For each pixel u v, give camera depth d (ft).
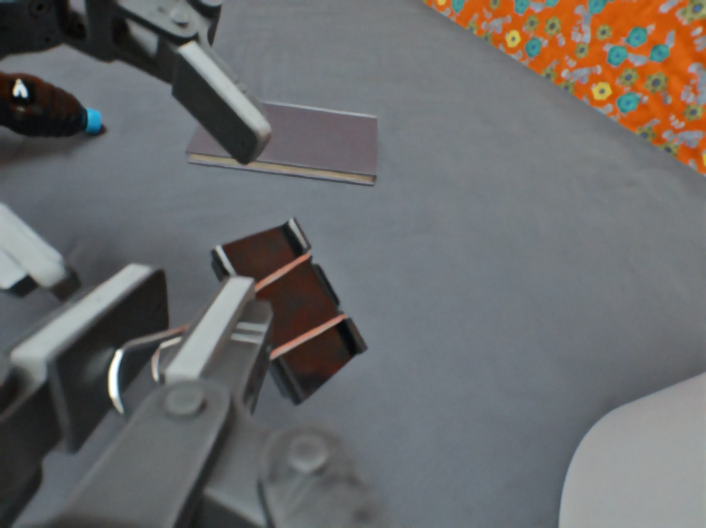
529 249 1.237
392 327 1.013
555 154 1.562
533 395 0.950
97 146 1.272
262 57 1.725
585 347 1.049
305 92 1.604
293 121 1.391
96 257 1.028
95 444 0.777
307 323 0.381
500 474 0.836
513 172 1.460
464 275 1.143
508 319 1.071
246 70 1.648
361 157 1.320
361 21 2.063
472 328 1.041
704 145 1.560
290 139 1.330
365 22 2.062
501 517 0.789
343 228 1.193
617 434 0.767
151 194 1.179
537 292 1.139
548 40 1.854
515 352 1.014
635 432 0.716
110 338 0.242
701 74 1.473
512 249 1.228
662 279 1.231
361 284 1.080
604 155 1.600
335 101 1.593
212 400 0.177
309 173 1.300
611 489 0.681
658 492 0.582
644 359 1.049
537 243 1.257
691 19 1.428
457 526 0.770
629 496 0.633
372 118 1.462
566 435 0.903
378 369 0.941
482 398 0.930
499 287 1.133
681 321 1.141
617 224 1.359
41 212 1.091
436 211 1.287
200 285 1.017
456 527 0.769
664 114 1.620
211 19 0.431
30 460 0.193
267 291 0.364
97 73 1.506
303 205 1.229
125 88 1.472
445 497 0.798
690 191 1.526
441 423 0.884
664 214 1.423
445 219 1.270
